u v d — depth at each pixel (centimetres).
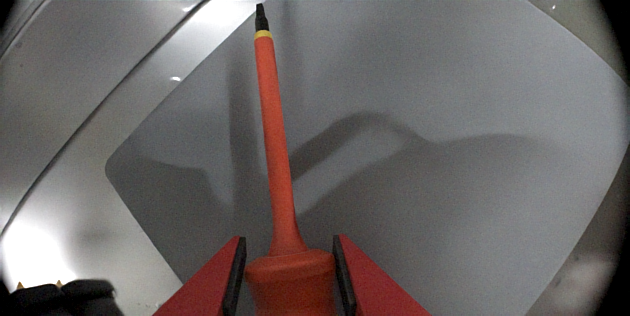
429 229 10.9
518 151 11.1
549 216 10.3
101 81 14.1
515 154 11.0
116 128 14.5
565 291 9.6
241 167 12.7
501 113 11.5
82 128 14.9
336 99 12.8
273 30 14.2
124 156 13.8
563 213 10.2
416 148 11.7
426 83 12.4
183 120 13.8
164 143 13.6
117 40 13.3
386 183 11.6
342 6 14.0
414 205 11.2
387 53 13.0
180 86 14.3
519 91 11.6
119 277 12.4
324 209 11.7
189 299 7.2
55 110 13.0
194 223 12.4
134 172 13.5
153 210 12.8
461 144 11.5
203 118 13.6
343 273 8.6
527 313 9.7
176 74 14.7
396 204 11.3
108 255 12.8
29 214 14.2
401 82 12.5
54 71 11.8
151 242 12.6
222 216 12.3
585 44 11.6
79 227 13.4
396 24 13.3
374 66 12.9
